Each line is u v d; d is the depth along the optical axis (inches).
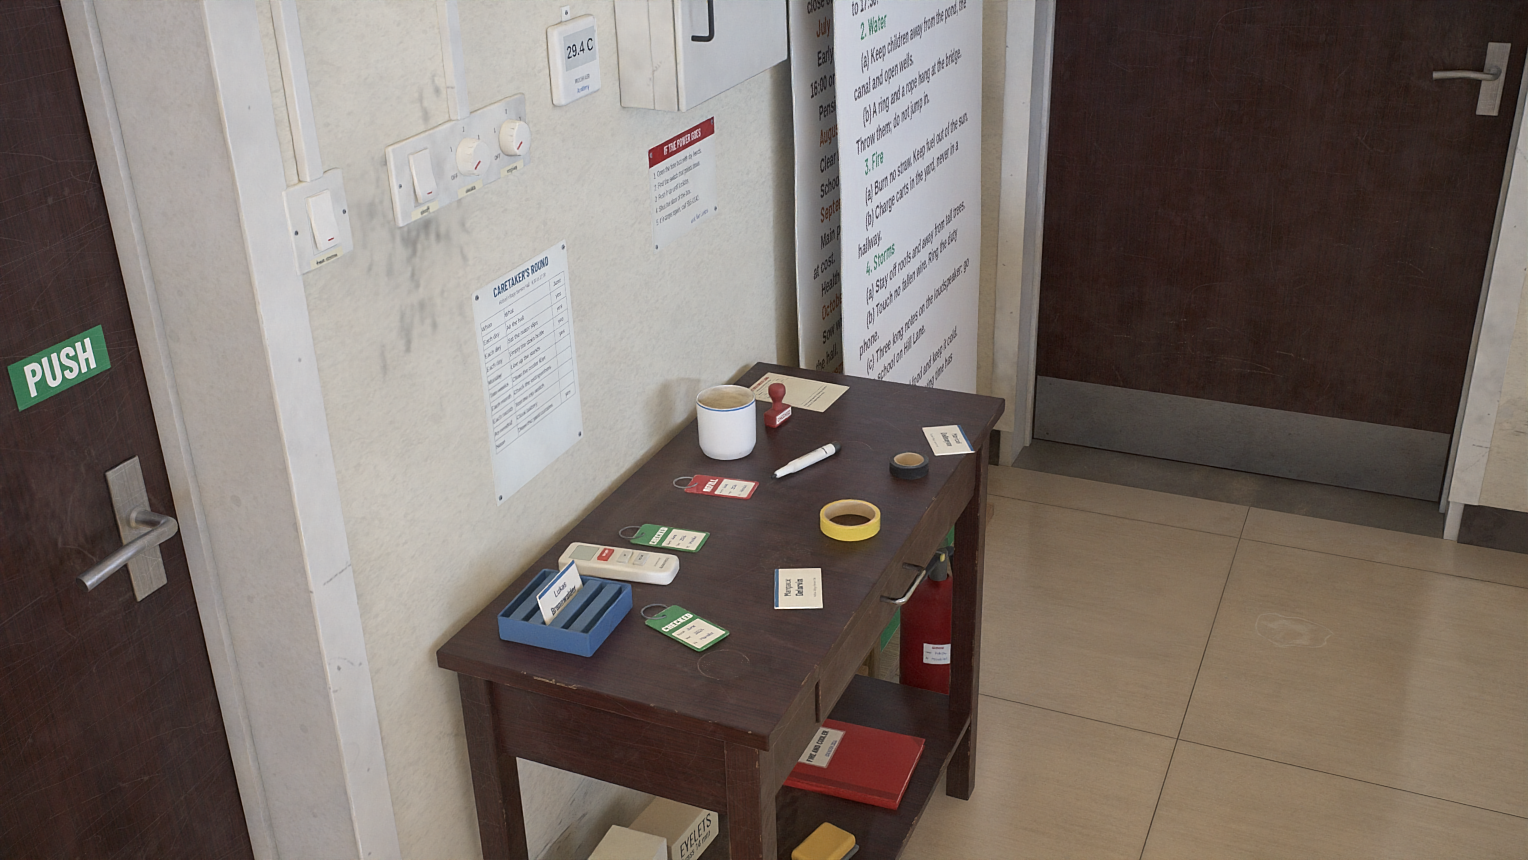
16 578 54.85
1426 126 125.77
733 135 90.92
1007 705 112.98
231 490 60.29
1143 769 105.75
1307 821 100.37
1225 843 98.67
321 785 65.89
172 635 62.60
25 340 53.61
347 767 64.41
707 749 65.31
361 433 62.15
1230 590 126.64
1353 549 132.14
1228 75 130.64
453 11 62.63
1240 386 141.72
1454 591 125.50
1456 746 107.05
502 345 70.83
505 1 66.84
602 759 68.32
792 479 82.77
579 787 85.47
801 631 69.06
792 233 101.99
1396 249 130.81
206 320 56.87
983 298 142.12
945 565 102.62
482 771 71.40
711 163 88.55
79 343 55.81
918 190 109.85
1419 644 118.66
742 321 96.51
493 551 73.06
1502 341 124.12
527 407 73.76
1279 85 129.25
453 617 70.70
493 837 73.09
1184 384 143.94
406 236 62.89
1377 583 126.97
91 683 58.93
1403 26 123.38
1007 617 123.88
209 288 56.10
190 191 54.46
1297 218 133.21
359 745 64.97
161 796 63.47
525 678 66.73
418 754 69.76
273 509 59.72
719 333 93.51
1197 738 108.73
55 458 55.63
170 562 61.84
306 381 58.10
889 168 103.28
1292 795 102.79
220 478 60.27
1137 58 133.24
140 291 57.03
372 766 66.10
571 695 65.96
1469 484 130.10
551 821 82.97
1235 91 130.95
